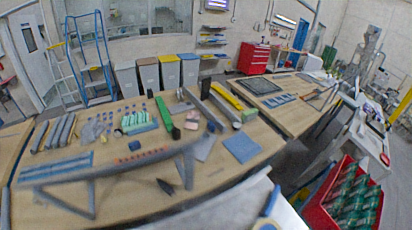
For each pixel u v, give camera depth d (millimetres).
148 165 501
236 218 361
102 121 670
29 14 1231
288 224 325
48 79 2048
